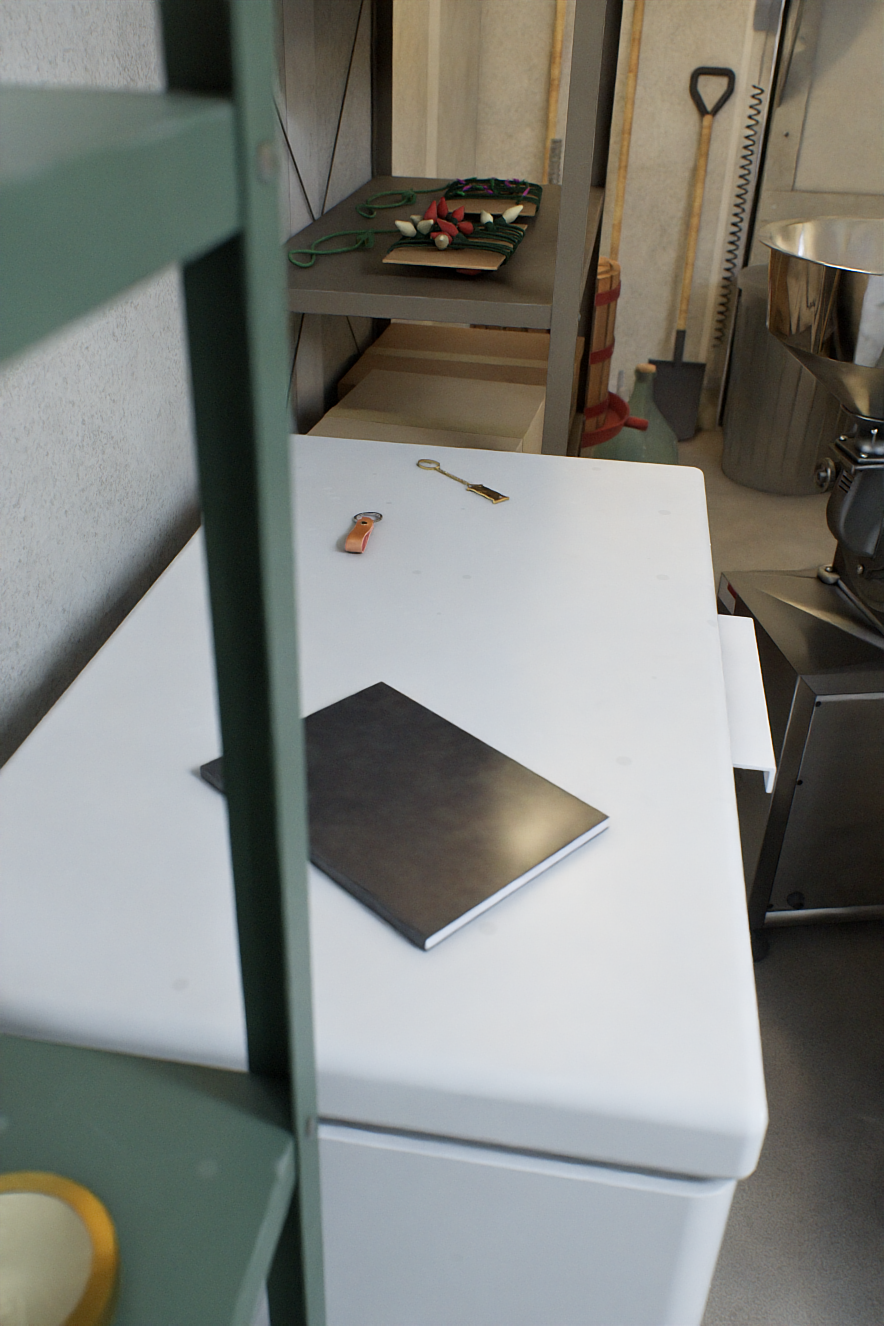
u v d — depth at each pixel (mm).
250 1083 518
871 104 3440
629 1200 625
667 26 3435
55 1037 634
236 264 341
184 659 948
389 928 688
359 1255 691
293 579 389
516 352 2230
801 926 1923
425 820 760
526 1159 631
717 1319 1357
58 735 850
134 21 1144
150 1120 500
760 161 3572
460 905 692
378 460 1341
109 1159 484
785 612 1748
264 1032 511
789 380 3341
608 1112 593
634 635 1001
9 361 195
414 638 987
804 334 1441
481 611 1031
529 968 663
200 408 365
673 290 3812
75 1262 429
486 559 1123
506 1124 609
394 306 1450
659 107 3547
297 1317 623
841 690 1615
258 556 389
